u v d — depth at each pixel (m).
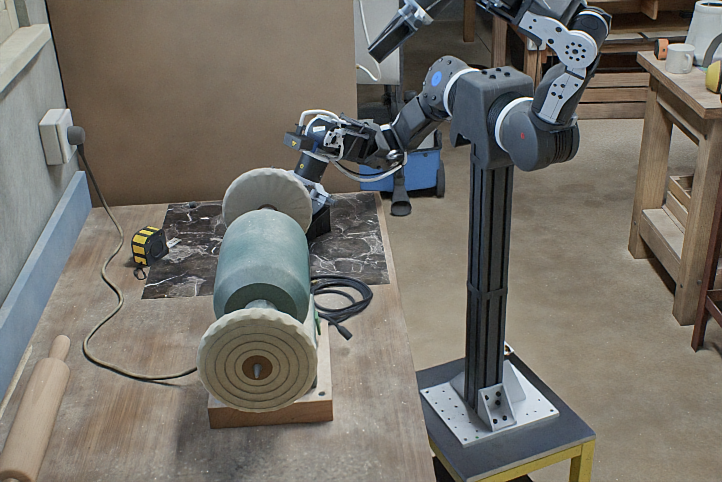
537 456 1.825
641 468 2.435
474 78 1.585
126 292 1.623
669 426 2.583
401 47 3.598
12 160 1.524
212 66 1.846
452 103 1.673
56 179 1.770
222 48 1.829
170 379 1.385
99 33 1.798
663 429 2.573
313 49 1.843
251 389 1.102
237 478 1.185
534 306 3.176
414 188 3.920
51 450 1.248
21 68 1.510
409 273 3.412
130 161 1.935
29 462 1.162
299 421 1.279
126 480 1.190
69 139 1.715
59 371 1.338
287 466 1.202
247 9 1.795
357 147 1.772
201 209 1.917
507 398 1.893
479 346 1.838
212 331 1.063
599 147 4.450
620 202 3.892
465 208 3.893
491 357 1.863
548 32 1.307
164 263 1.711
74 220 1.802
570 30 1.305
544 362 2.879
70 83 1.844
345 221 1.843
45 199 1.692
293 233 1.293
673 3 4.316
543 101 1.413
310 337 1.086
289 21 1.812
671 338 2.972
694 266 2.921
